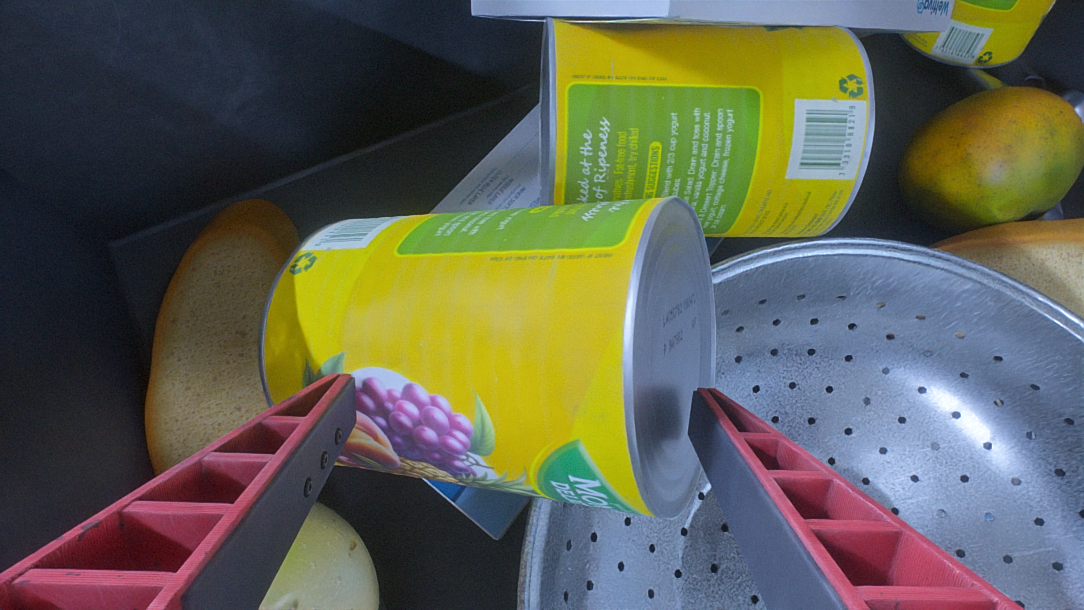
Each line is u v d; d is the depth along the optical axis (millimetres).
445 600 256
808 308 256
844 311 257
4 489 167
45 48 209
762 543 101
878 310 253
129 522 86
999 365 246
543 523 183
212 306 275
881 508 98
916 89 379
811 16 200
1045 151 272
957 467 263
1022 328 230
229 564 81
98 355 247
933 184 298
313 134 307
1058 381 233
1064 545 242
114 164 264
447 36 293
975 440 261
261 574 92
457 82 325
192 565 76
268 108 279
